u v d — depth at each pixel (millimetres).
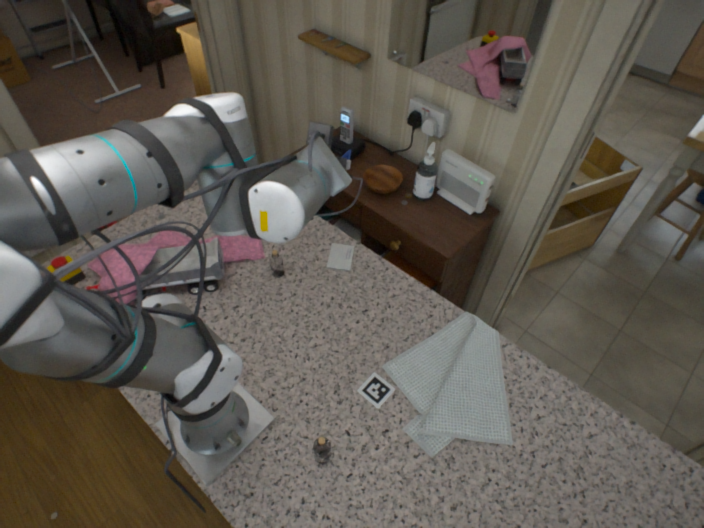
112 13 3682
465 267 1634
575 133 1211
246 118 670
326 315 1275
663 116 3471
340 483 983
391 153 1719
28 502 1623
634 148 3177
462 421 1064
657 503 969
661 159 3096
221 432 976
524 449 1039
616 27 1015
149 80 3686
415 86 1521
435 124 1496
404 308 1296
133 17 3299
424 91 1506
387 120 1702
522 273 1834
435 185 1605
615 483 994
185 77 3732
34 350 444
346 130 1655
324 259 1415
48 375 490
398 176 1582
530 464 1017
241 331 1234
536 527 934
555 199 1461
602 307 2250
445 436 1041
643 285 2350
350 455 1022
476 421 1070
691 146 1952
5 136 1586
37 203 451
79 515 1599
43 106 3391
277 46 1924
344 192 1582
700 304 2275
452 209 1522
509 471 1006
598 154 2320
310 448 1031
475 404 1096
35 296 401
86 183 484
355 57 1556
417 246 1475
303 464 1008
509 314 2211
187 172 592
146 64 3841
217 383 720
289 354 1190
